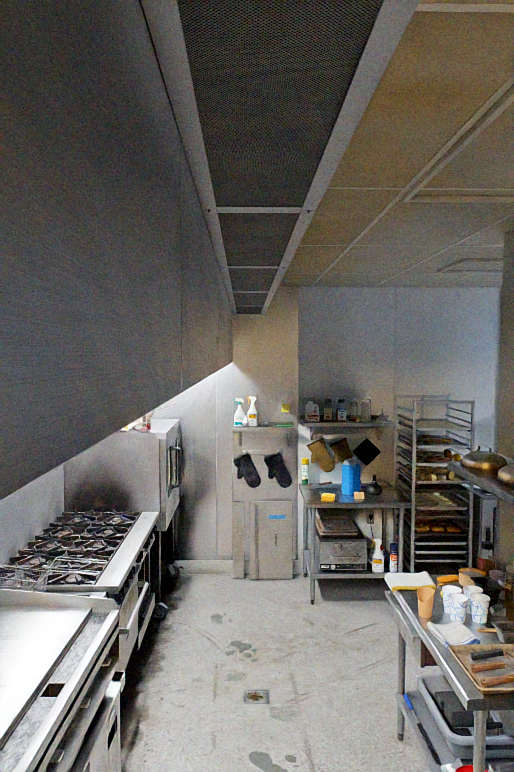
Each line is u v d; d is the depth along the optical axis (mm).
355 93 872
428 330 5718
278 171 1257
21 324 305
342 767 3087
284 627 4671
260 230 1853
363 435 5762
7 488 287
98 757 2377
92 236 448
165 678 3933
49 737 1852
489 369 5752
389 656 4224
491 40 1243
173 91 866
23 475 308
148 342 709
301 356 5708
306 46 747
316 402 5737
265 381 5713
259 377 5710
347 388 5735
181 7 664
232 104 921
